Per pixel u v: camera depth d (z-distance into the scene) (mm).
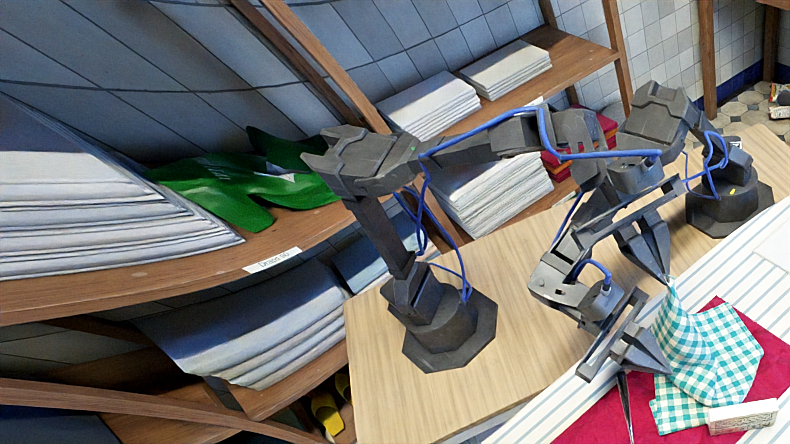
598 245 1048
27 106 1260
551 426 728
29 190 1050
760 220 908
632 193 465
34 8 1219
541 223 1106
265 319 1363
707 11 2059
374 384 919
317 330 1404
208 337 1340
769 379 727
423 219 1771
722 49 2410
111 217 1088
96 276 1113
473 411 861
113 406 1201
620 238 562
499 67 1424
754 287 825
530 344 926
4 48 1229
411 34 1436
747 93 2666
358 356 961
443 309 891
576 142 519
